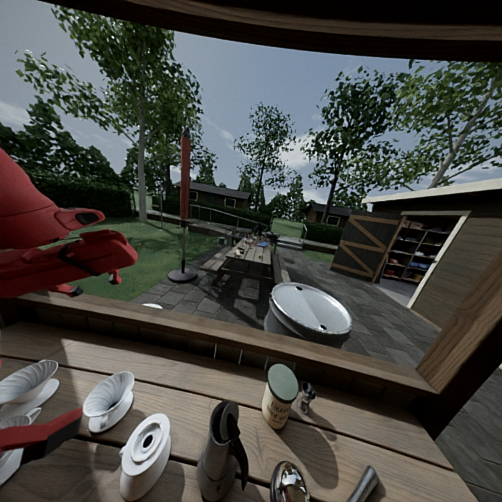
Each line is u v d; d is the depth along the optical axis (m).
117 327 0.710
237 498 0.367
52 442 0.104
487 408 1.581
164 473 0.380
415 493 0.431
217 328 0.663
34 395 0.450
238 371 0.613
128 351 0.620
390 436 0.525
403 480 0.445
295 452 0.445
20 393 0.453
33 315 0.730
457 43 0.362
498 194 2.402
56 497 0.343
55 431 0.106
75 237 3.741
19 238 0.231
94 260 0.308
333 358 0.629
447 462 0.501
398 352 2.015
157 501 0.350
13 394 0.444
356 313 2.697
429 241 5.023
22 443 0.096
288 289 1.385
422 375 0.638
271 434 0.468
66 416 0.112
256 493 0.377
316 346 0.669
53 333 0.650
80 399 0.476
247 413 0.500
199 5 0.366
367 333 2.245
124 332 0.715
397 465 0.468
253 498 0.371
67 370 0.538
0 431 0.090
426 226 4.908
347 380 0.658
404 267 4.814
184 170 2.253
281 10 0.349
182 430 0.444
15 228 0.226
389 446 0.502
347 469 0.439
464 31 0.343
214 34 0.415
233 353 0.686
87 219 0.296
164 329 0.640
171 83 6.105
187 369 0.589
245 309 2.240
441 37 0.354
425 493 0.435
